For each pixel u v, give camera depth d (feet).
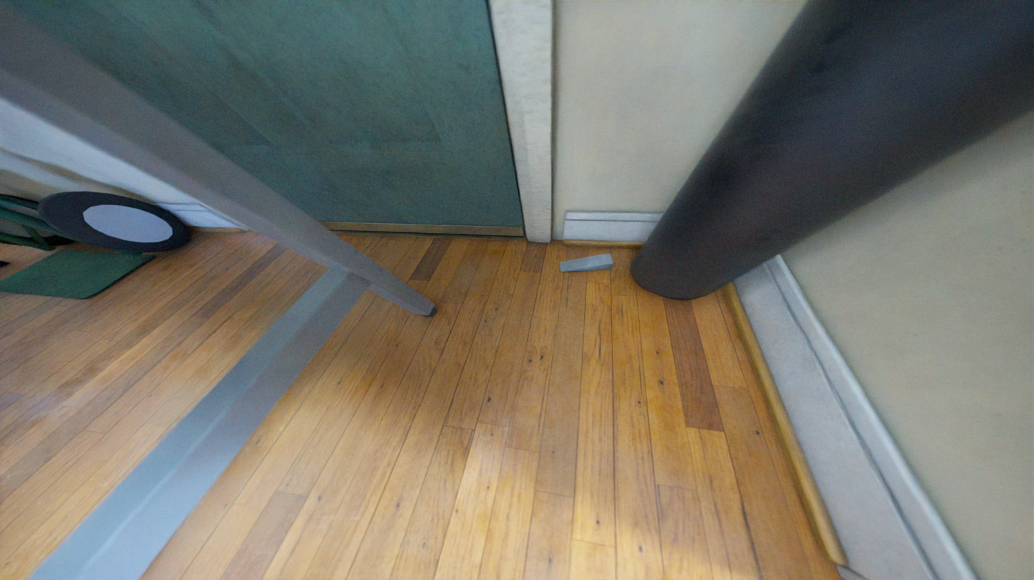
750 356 1.259
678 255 1.164
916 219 0.776
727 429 1.085
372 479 1.063
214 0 0.828
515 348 1.393
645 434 1.095
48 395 1.414
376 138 1.273
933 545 0.643
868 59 0.466
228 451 0.643
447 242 2.010
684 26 0.756
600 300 1.554
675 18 0.743
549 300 1.582
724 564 0.846
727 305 1.469
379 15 0.824
